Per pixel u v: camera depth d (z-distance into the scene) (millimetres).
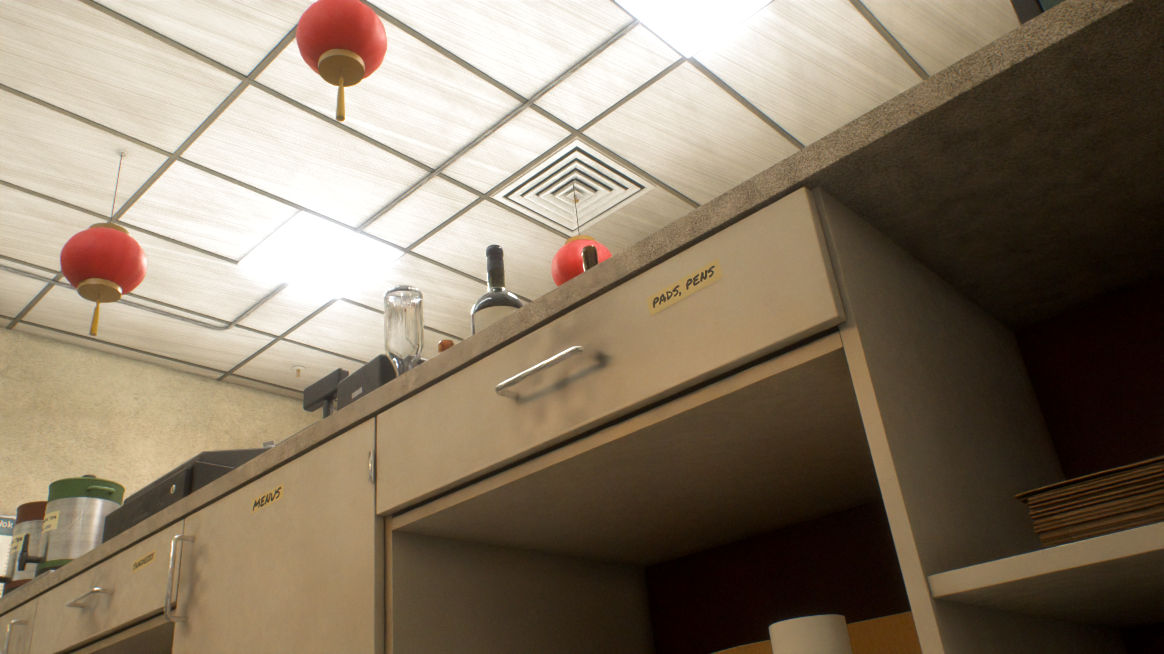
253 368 5734
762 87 3851
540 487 1156
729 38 3575
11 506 4686
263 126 3763
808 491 1297
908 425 855
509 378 1151
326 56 2621
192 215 4256
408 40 3421
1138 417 1168
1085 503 707
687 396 970
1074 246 1097
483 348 1199
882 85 3915
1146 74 822
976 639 779
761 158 4298
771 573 1466
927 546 778
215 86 3535
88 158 3832
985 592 744
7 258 4411
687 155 4220
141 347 5349
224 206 4219
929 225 1020
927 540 783
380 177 4141
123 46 3312
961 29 3658
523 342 1151
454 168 4136
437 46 3458
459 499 1183
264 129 3780
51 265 4510
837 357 879
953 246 1068
